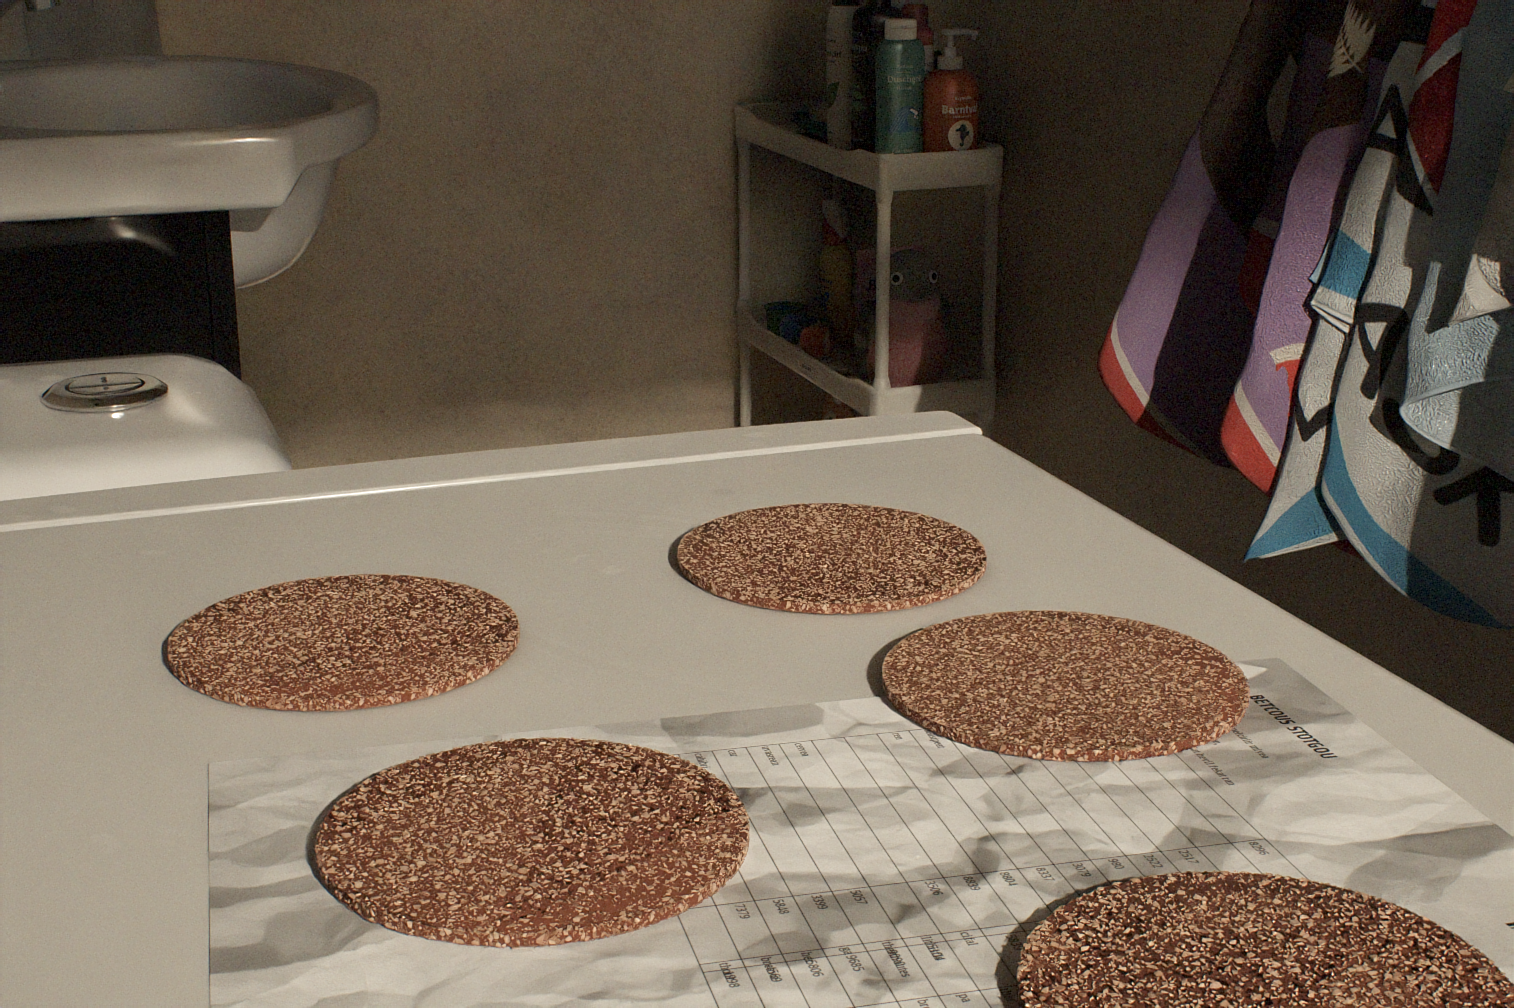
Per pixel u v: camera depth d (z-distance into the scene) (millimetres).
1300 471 1914
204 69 1717
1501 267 1701
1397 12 1794
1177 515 2351
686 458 789
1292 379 1904
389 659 582
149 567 666
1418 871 472
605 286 3051
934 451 795
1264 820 497
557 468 773
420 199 2918
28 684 574
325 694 558
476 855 470
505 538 695
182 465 988
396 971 429
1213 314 2061
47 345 1333
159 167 1305
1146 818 497
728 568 656
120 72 1707
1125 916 444
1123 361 2088
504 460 783
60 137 1284
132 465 982
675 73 2994
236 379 1166
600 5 2927
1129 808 503
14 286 1316
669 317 3100
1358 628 2051
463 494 741
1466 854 480
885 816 498
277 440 1071
